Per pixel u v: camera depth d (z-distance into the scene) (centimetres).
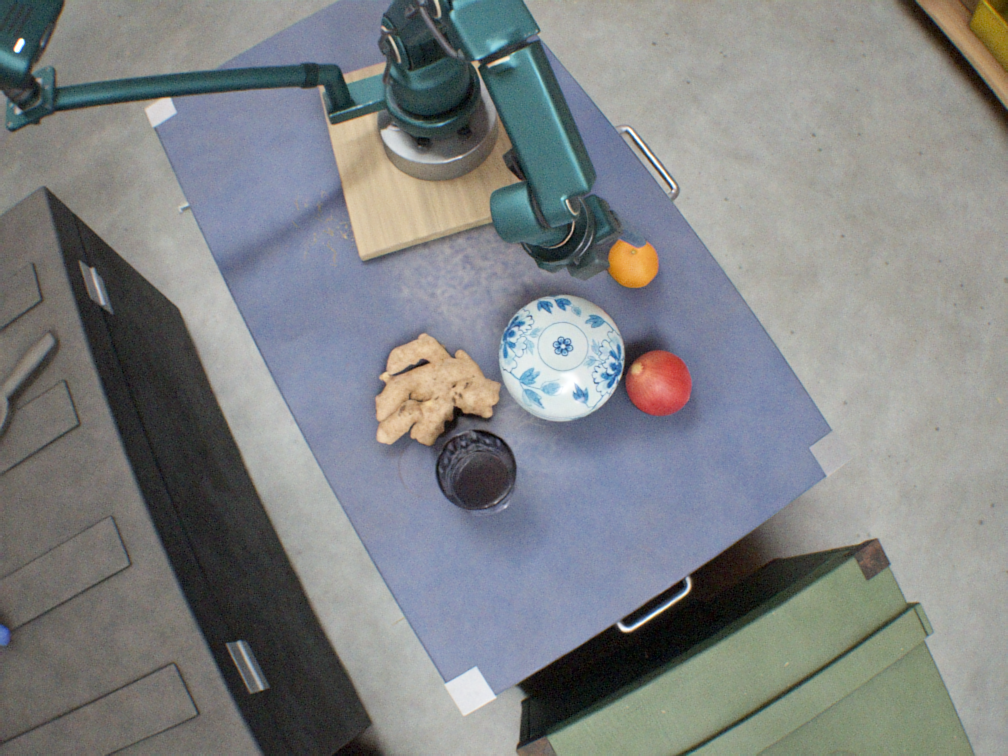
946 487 147.0
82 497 92.8
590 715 91.6
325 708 116.5
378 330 94.8
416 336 94.4
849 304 158.0
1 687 86.3
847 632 92.4
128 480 93.2
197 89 76.9
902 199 164.1
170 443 113.4
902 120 169.6
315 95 104.1
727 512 87.5
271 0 185.5
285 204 99.8
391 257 97.1
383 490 89.8
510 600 86.1
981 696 134.8
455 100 87.1
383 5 108.0
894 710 89.2
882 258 160.5
